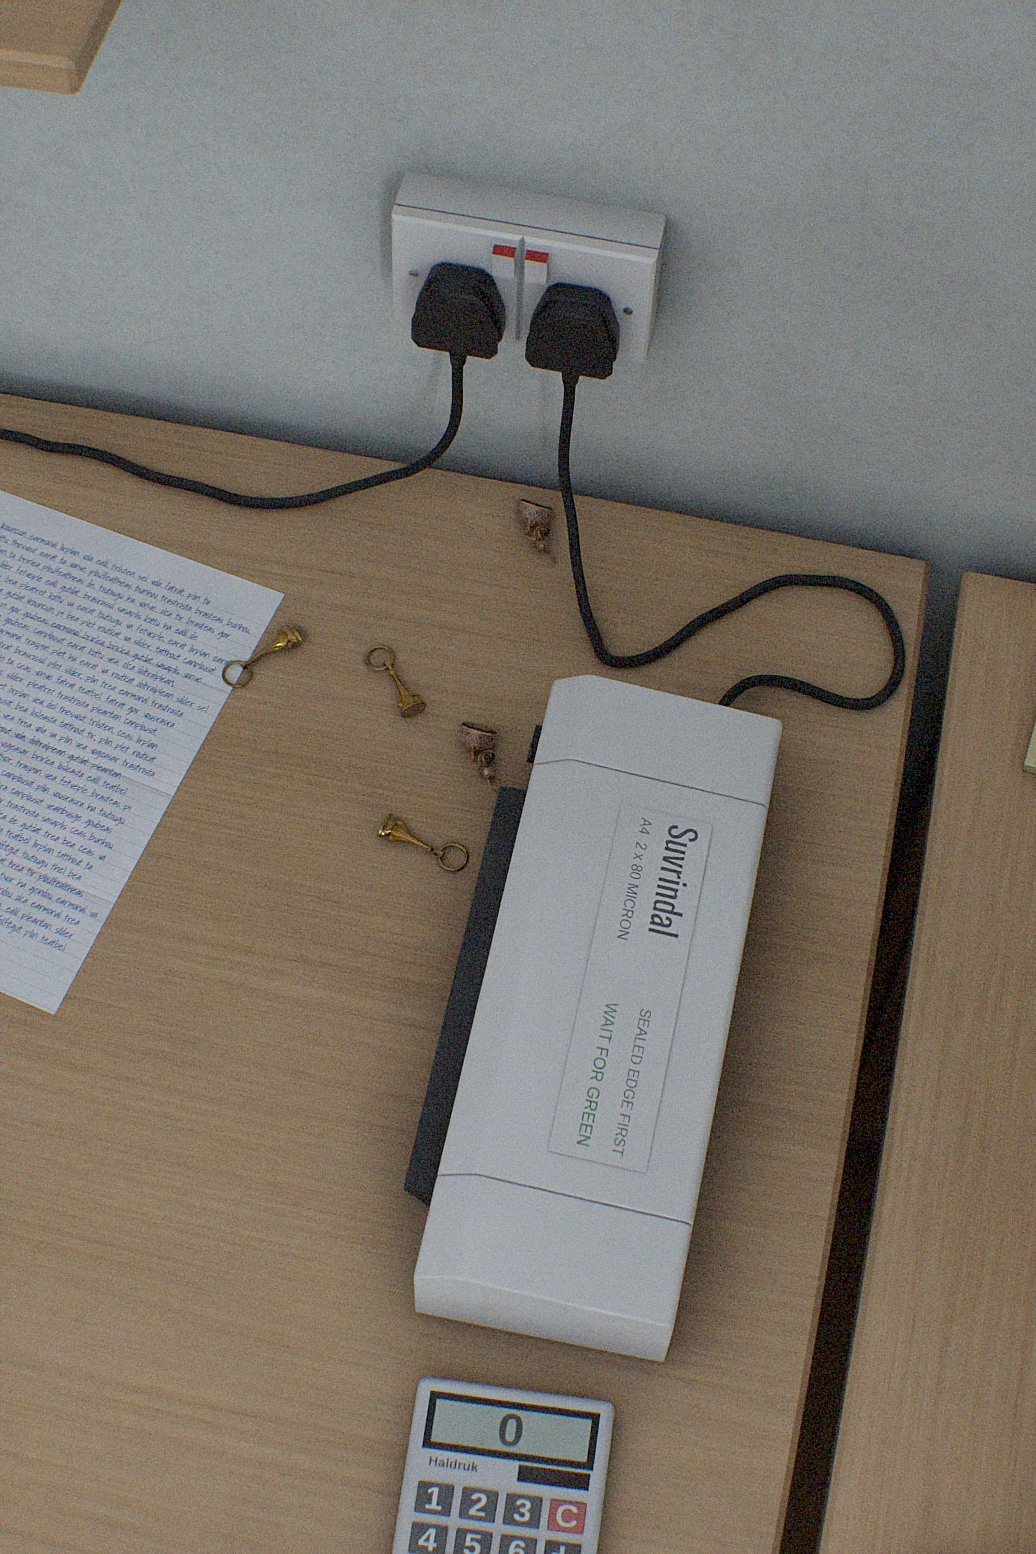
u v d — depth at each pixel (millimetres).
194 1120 1269
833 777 1389
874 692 1419
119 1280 1222
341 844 1357
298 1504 1166
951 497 1448
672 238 1309
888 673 1427
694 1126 1206
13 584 1439
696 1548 1161
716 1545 1162
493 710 1405
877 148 1219
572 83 1225
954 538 1481
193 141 1316
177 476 1484
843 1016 1312
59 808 1362
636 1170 1190
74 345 1494
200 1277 1225
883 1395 1204
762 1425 1194
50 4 1018
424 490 1483
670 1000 1238
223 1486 1169
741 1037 1304
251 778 1376
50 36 1008
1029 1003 1319
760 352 1374
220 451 1494
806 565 1464
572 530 1427
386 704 1404
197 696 1403
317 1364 1203
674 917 1262
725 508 1504
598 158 1268
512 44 1210
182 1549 1151
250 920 1331
